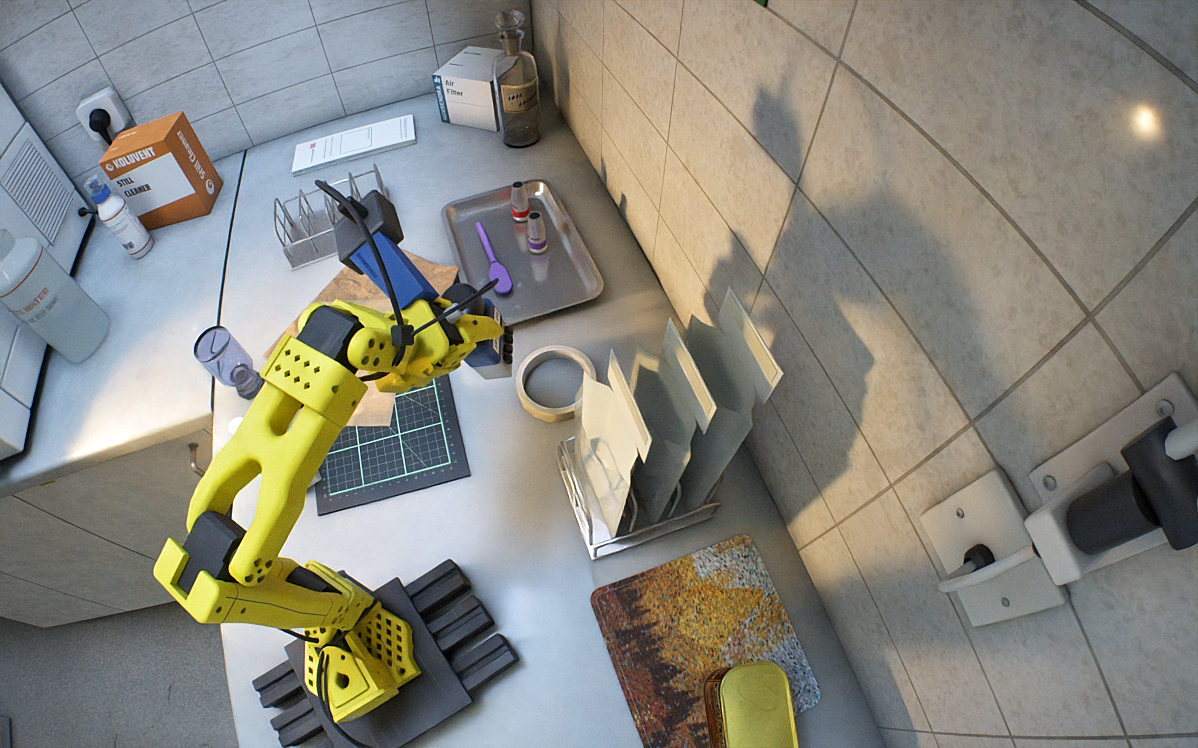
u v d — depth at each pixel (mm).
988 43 173
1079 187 159
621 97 615
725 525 529
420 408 595
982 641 269
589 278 689
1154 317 140
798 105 320
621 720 431
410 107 936
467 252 723
